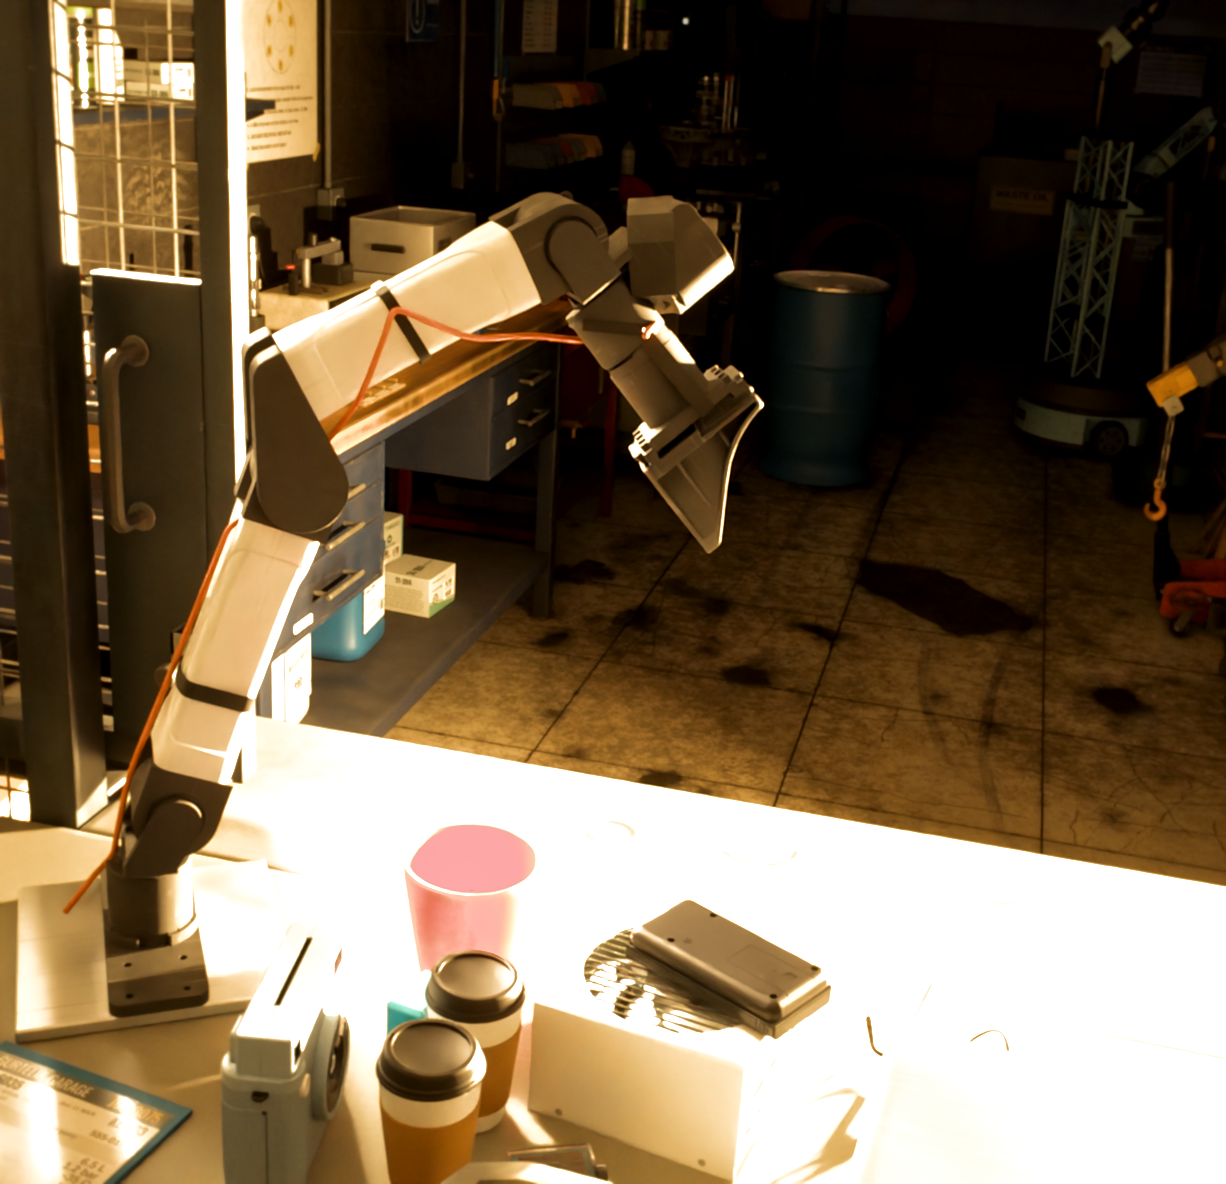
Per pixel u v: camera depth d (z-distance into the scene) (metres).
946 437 6.983
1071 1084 0.964
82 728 1.366
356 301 1.098
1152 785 3.790
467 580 4.256
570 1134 1.041
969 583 5.119
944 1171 0.883
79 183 3.193
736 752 3.818
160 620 1.367
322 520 1.098
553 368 4.301
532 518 4.931
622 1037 1.013
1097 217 6.540
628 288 1.144
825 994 1.040
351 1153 1.010
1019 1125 0.924
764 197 7.382
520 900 1.153
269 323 3.649
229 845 1.366
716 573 5.056
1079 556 5.465
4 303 1.242
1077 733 4.050
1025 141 10.618
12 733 1.373
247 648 1.133
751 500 5.861
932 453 6.697
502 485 5.219
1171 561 4.816
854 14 10.665
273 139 3.975
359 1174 0.993
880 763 3.810
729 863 1.391
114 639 1.385
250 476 1.135
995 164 10.009
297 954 1.007
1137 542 5.665
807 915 1.317
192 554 1.338
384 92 4.607
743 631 4.585
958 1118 0.927
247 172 3.869
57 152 1.220
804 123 9.354
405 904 1.294
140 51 3.343
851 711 4.092
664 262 1.131
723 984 1.024
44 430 1.267
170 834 1.141
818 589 4.972
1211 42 10.154
